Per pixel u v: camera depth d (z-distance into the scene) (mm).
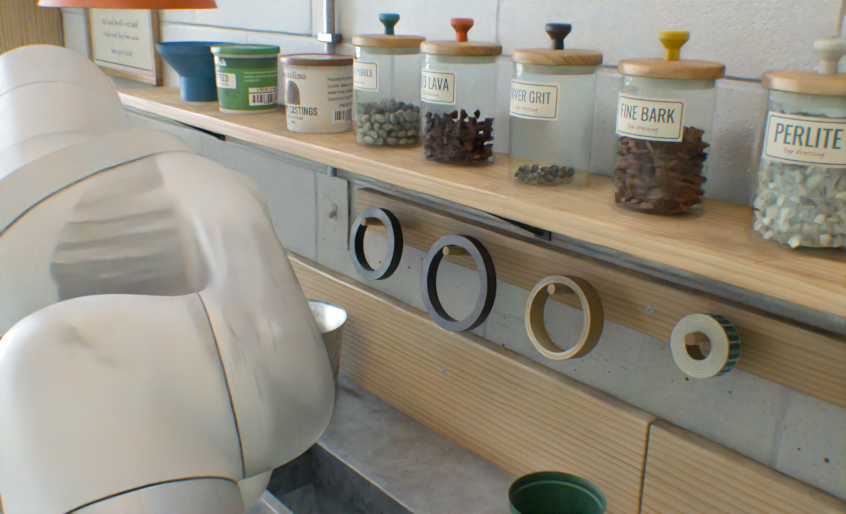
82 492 268
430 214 1123
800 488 787
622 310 904
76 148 378
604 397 956
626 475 938
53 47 456
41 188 356
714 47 792
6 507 281
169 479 277
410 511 1010
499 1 990
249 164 1528
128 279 355
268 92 1286
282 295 326
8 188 359
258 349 305
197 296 322
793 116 615
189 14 1603
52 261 343
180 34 1648
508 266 1026
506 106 1011
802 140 614
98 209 353
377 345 1271
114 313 302
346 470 1109
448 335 1135
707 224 722
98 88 445
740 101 782
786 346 767
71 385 284
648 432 907
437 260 1075
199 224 352
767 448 825
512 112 834
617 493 953
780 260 628
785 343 767
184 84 1401
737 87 781
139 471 274
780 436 812
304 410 312
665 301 859
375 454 1132
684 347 798
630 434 922
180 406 292
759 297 803
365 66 999
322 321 1313
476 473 1093
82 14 2035
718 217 746
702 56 803
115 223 353
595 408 955
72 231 347
